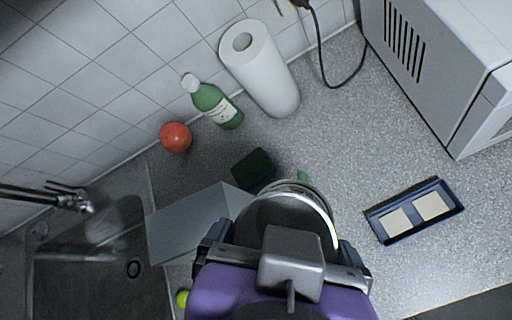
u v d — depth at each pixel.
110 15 0.489
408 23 0.424
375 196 0.562
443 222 0.505
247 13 0.576
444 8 0.340
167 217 0.496
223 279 0.142
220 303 0.129
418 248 0.508
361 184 0.579
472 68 0.330
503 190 0.485
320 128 0.650
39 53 0.503
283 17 0.614
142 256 0.950
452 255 0.486
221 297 0.131
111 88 0.620
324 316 0.129
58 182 0.845
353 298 0.144
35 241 0.912
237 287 0.138
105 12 0.482
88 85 0.594
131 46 0.551
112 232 0.992
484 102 0.340
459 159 0.507
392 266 0.516
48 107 0.607
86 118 0.669
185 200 0.492
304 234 0.159
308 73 0.705
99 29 0.503
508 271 0.452
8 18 0.441
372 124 0.606
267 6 0.578
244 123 0.737
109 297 0.953
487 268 0.463
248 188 0.660
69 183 0.868
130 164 0.851
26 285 0.875
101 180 0.881
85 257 1.042
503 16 0.311
